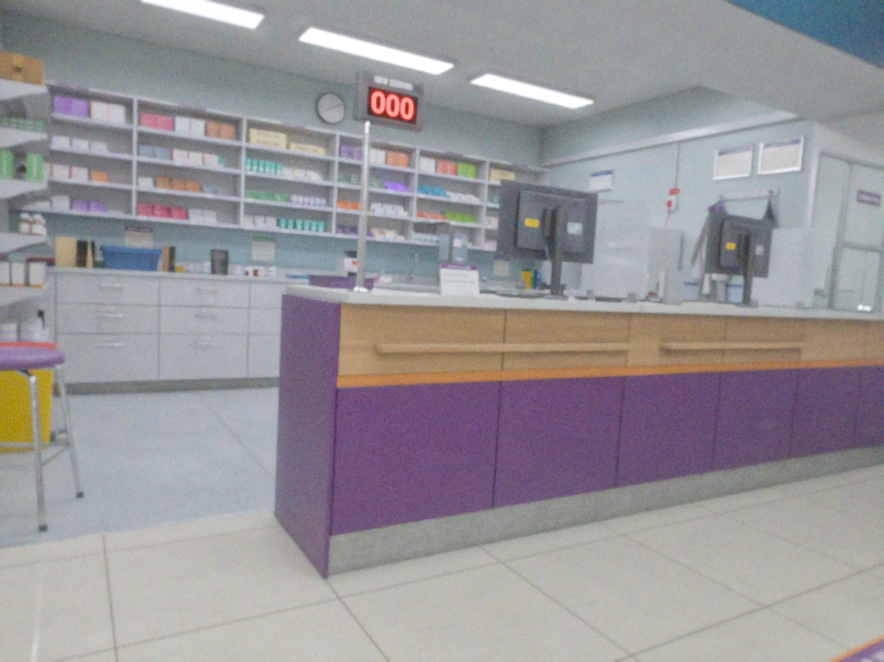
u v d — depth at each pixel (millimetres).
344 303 1935
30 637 1610
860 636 1845
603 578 2118
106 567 1997
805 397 3294
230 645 1625
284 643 1647
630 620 1860
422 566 2130
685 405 2808
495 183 6461
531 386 2346
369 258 6094
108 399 4379
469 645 1686
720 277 4940
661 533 2540
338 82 5720
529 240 2428
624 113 5950
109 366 4487
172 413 4081
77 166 4783
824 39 3028
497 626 1786
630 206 2617
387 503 2087
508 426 2311
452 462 2202
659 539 2477
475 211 6567
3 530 2220
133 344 4551
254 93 5397
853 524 2768
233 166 5354
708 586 2104
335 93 5756
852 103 3962
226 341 4880
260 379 5116
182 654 1576
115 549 2124
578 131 6491
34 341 3433
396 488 2099
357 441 2007
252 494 2711
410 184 6089
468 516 2280
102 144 4748
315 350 2069
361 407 2001
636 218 2589
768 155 4711
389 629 1740
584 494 2567
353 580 2005
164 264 4868
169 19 4464
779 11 2833
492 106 6216
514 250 2419
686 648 1731
